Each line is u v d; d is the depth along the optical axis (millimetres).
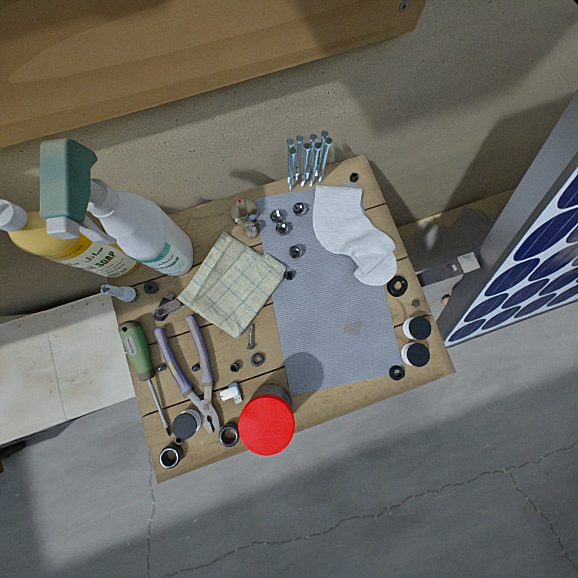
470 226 1274
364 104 411
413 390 1158
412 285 464
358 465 1111
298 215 473
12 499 1082
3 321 764
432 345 448
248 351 444
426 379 440
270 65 284
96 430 1123
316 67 324
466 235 1267
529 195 319
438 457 1118
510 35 381
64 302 776
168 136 348
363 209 480
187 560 1054
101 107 269
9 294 620
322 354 441
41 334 651
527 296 563
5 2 179
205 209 481
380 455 1117
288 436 334
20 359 642
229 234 475
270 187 489
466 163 782
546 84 531
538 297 590
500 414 1146
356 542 1068
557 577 1054
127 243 313
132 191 424
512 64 440
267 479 1100
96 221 466
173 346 444
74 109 262
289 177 473
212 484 1095
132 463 1105
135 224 301
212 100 319
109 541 1062
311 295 456
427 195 950
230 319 440
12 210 266
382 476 1105
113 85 253
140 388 434
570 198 328
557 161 282
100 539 1063
